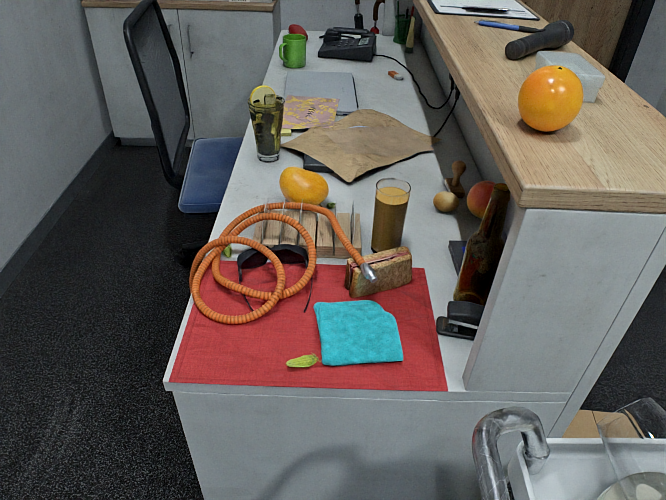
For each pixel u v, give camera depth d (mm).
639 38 2651
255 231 932
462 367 737
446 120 1373
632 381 1638
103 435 1413
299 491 902
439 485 884
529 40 804
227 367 719
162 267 1994
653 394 1599
